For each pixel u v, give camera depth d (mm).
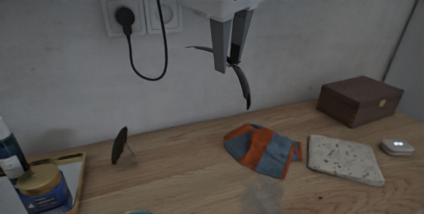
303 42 731
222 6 243
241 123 704
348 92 694
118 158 539
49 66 513
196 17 578
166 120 683
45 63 508
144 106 638
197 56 626
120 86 589
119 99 604
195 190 487
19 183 411
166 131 666
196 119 720
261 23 649
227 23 300
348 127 688
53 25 482
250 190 488
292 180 512
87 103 579
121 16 487
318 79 829
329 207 454
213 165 550
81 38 510
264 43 682
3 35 462
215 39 320
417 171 540
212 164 553
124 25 498
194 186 496
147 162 557
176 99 663
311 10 688
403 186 502
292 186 497
